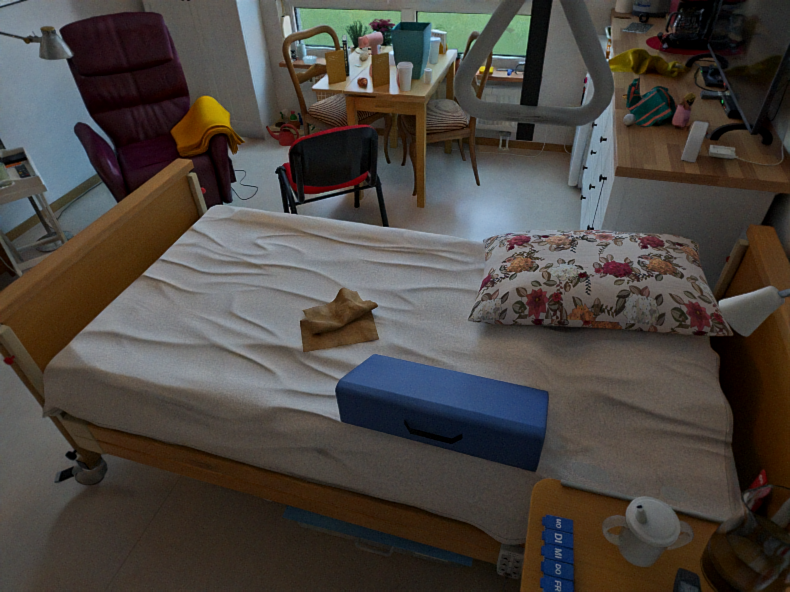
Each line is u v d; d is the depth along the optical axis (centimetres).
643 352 145.6
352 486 134.0
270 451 138.3
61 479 194.5
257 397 141.8
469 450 124.8
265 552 180.7
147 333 165.6
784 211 174.2
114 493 199.5
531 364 147.1
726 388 164.9
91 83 310.1
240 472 157.9
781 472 124.7
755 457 138.6
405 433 129.0
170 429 146.0
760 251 156.3
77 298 174.0
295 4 403.0
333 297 175.9
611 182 188.5
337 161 273.8
